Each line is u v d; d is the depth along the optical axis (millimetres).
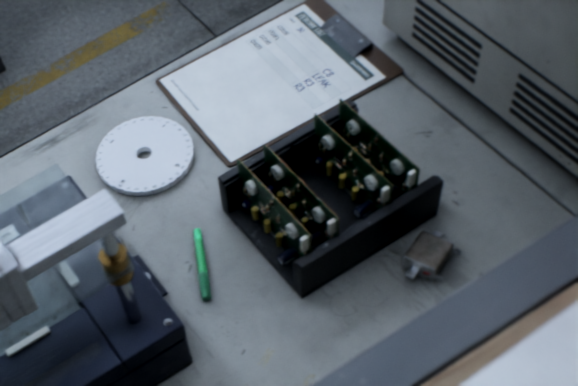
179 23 2812
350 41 1382
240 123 1340
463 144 1253
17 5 2997
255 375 1116
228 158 1307
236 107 1359
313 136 1222
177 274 1218
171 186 1300
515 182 1204
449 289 1134
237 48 1427
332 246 1110
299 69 1379
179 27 2802
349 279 1167
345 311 1143
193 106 1376
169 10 2853
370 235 1136
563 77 1089
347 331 1127
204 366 1135
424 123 1286
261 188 1150
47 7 2965
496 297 610
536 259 621
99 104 1419
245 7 2800
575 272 610
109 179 1315
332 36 1403
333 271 1153
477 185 1212
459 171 1230
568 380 487
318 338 1129
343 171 1209
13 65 2839
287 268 1183
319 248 1112
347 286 1162
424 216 1179
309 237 1092
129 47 2792
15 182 1360
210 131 1342
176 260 1231
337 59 1377
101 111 1409
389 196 1127
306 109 1333
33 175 1361
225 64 1412
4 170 1377
